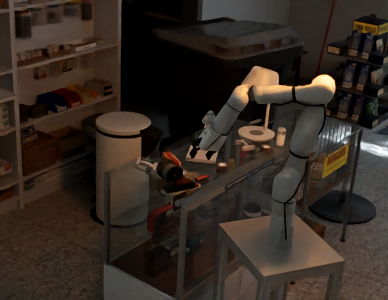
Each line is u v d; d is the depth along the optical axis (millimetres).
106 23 4974
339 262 2810
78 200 4846
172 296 3116
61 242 4336
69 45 4796
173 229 3504
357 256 4369
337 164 4038
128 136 4268
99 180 4467
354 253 4400
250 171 3236
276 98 2629
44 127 4972
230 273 3387
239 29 4864
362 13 6802
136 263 3343
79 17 4923
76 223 4557
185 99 4959
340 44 4435
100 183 4465
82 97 4872
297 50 4898
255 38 4648
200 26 5193
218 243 3063
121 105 6610
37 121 4574
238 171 3224
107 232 3244
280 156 3439
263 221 3073
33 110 4556
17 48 4565
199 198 2959
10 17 4149
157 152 5660
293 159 2778
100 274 4041
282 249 2868
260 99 2651
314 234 2993
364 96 4492
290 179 2753
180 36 4805
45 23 4691
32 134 4666
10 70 4269
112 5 4885
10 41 4209
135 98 6808
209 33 4743
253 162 3324
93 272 4056
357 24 4371
